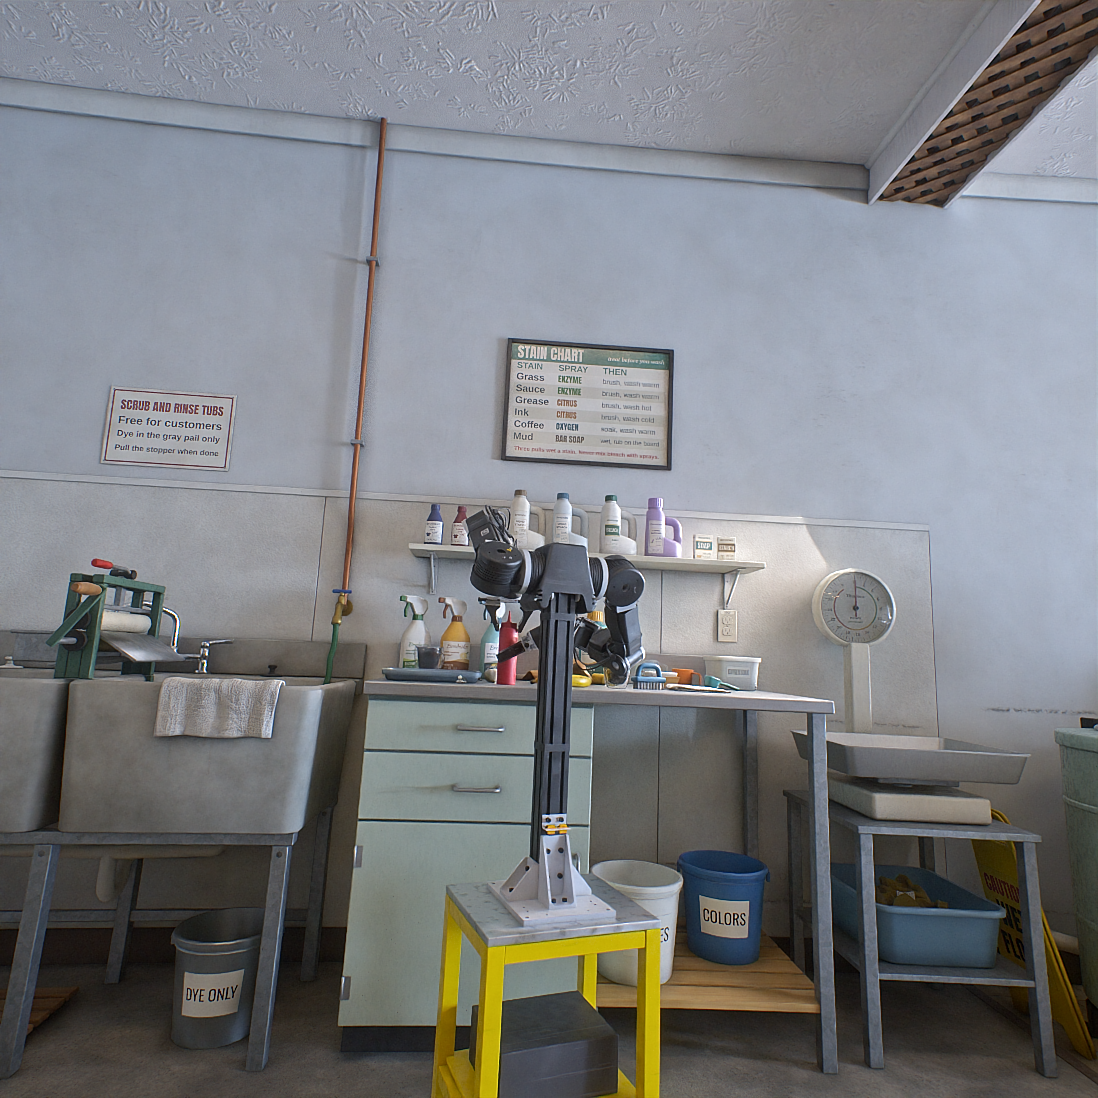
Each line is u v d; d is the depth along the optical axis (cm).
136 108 272.9
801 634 261.3
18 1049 173.4
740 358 276.6
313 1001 207.8
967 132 254.7
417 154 280.2
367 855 182.9
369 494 257.6
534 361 270.0
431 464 261.4
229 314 264.8
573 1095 141.5
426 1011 178.4
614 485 265.1
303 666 244.8
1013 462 277.6
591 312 275.2
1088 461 279.8
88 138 271.4
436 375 266.9
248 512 254.0
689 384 273.5
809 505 269.3
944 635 265.0
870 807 205.4
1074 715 263.8
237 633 247.3
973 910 199.6
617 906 153.1
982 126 257.8
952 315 285.6
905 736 243.0
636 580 169.1
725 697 193.9
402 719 188.6
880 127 272.3
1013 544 272.4
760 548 265.3
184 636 244.1
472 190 279.5
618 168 283.7
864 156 287.3
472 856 184.6
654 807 248.1
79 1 237.7
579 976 169.8
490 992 132.2
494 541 162.9
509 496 261.6
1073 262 292.7
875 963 191.9
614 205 282.9
